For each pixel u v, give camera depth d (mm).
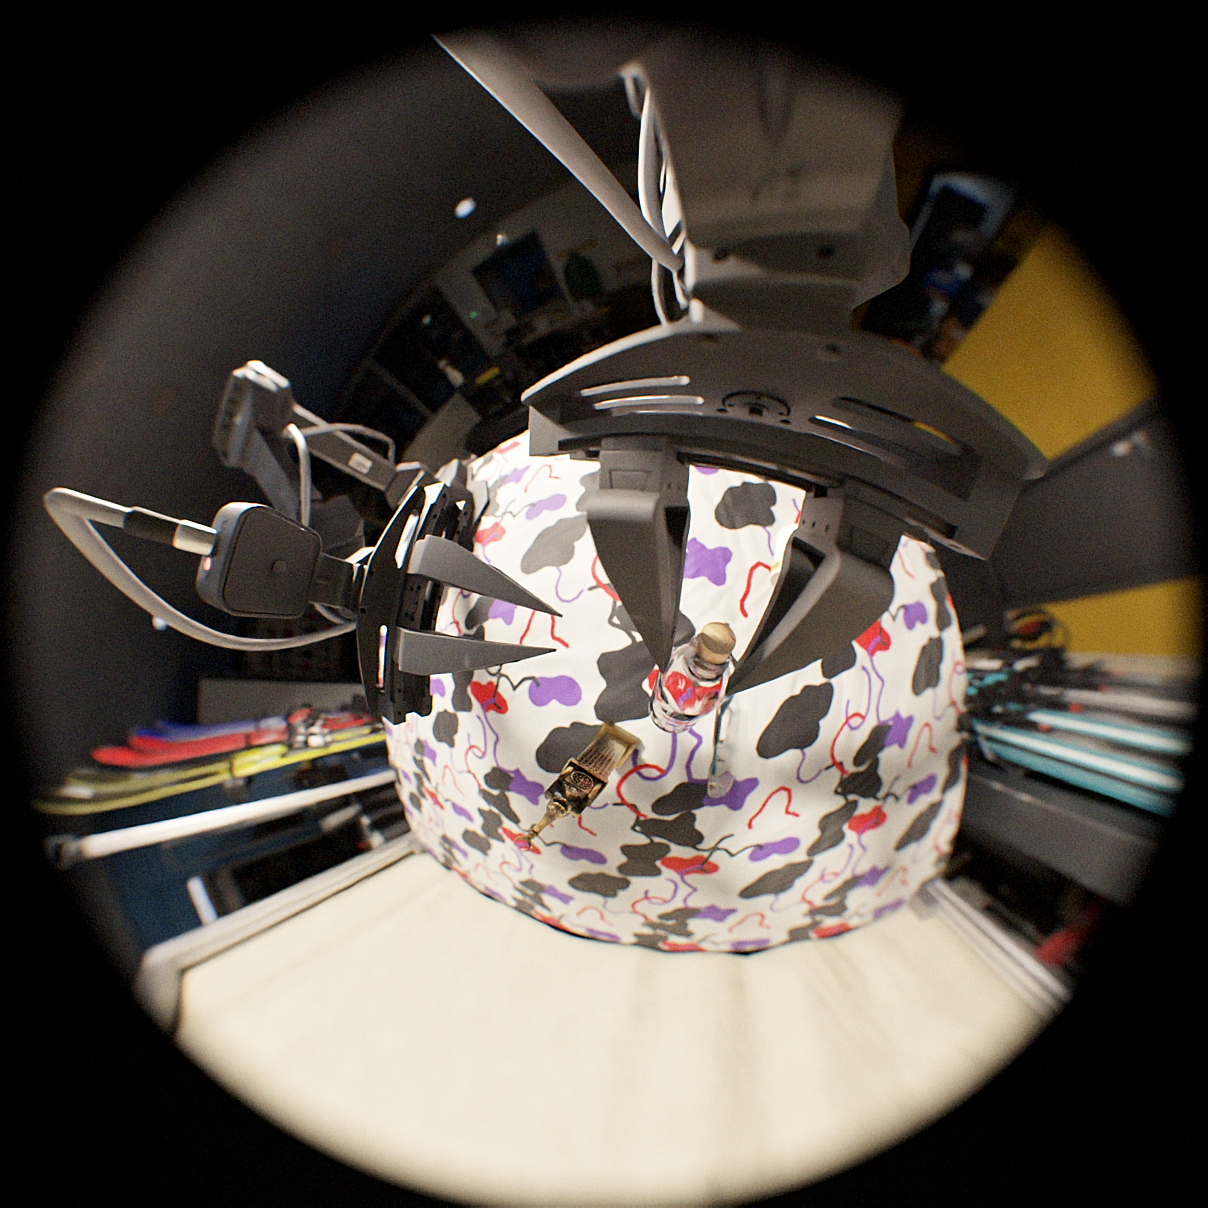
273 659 1142
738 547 228
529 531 326
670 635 93
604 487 58
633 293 790
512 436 1780
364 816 439
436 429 1140
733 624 217
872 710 129
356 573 73
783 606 67
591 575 278
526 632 293
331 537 94
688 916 126
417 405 2347
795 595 63
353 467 160
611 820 210
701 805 184
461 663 83
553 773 245
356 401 1509
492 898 815
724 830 164
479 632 322
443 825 291
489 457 438
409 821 339
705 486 253
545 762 252
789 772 158
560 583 290
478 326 1358
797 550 62
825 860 91
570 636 272
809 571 59
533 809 242
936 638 92
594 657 258
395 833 441
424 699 109
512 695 283
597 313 932
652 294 1064
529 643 288
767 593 209
